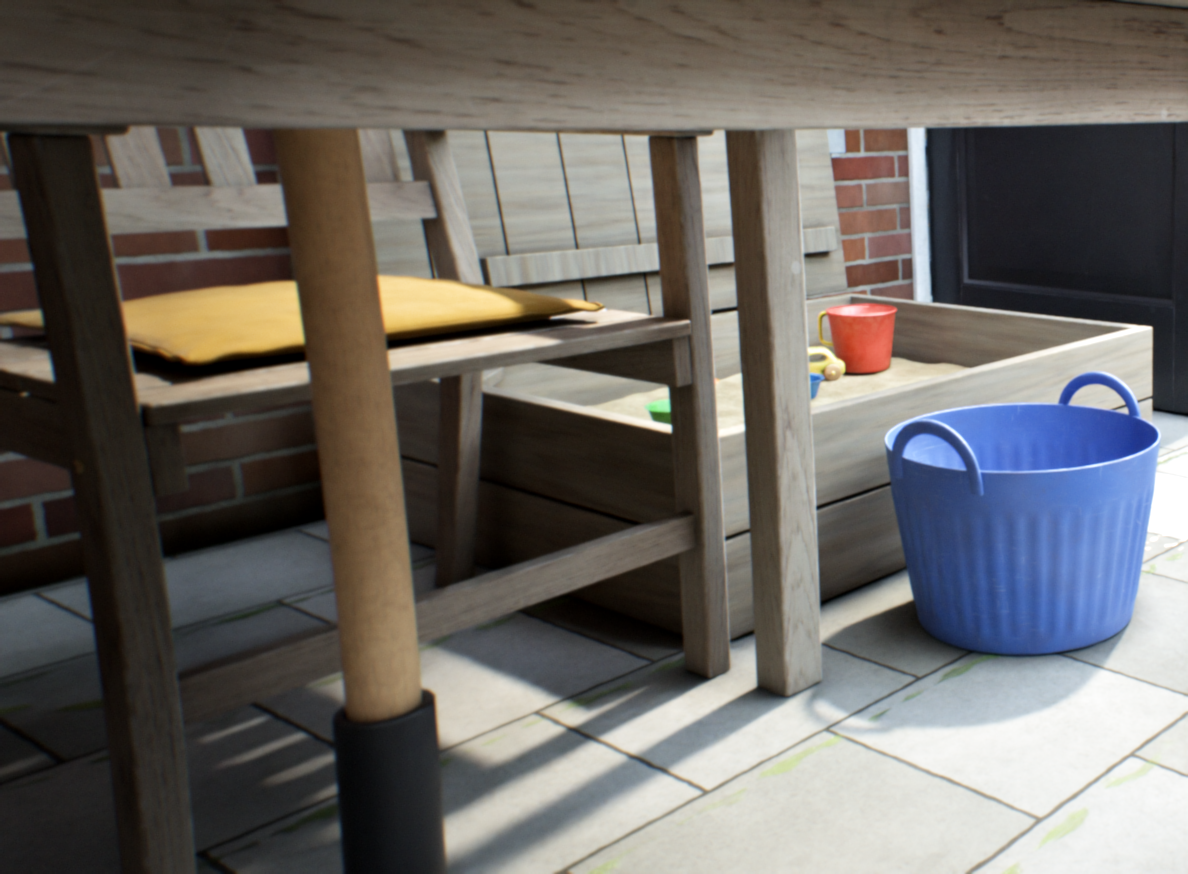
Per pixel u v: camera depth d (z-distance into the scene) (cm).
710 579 150.2
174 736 108.8
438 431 192.5
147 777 107.8
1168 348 277.6
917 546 158.1
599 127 50.1
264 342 118.4
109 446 103.0
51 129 96.9
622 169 237.3
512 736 140.3
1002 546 151.0
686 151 141.2
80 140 99.8
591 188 232.5
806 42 57.6
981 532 151.0
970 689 147.7
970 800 124.6
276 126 41.7
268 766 136.8
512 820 124.2
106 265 101.6
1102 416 179.0
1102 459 179.1
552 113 48.5
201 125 40.3
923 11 63.2
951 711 142.5
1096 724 139.1
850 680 150.7
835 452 172.0
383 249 205.4
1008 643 155.4
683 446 148.1
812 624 148.2
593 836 120.8
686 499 149.3
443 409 176.1
